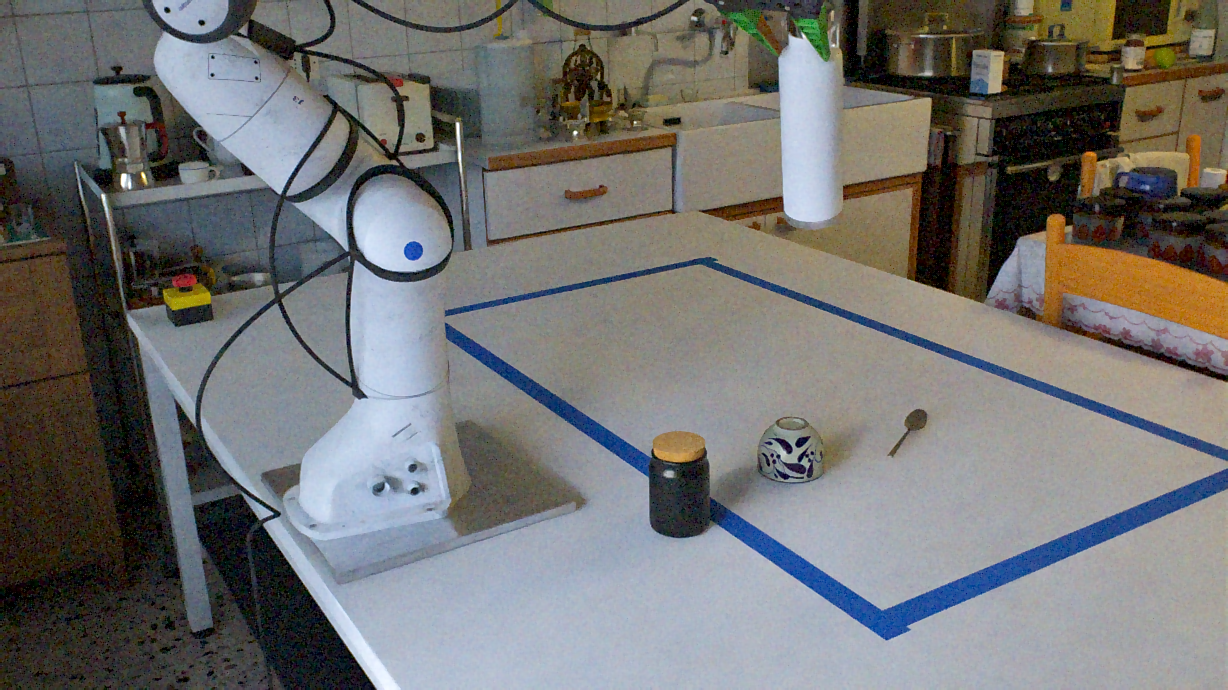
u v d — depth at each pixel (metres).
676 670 1.089
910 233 3.530
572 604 1.198
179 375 1.843
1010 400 1.666
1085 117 3.510
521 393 1.737
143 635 2.393
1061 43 3.505
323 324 2.061
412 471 1.338
